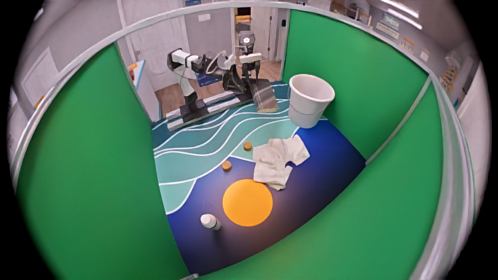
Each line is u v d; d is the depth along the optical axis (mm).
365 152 822
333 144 920
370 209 154
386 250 52
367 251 72
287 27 1002
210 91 2544
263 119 1058
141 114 843
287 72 1288
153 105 1771
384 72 530
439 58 1489
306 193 718
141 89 1365
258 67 651
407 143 223
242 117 1070
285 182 741
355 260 74
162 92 2596
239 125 1021
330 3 2655
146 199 503
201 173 792
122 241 227
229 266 480
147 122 934
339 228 194
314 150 892
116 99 505
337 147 903
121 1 1075
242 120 1051
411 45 2406
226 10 2113
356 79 718
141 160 623
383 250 55
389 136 615
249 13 5928
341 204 389
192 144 916
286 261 204
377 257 54
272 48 3152
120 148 448
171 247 470
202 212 653
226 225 618
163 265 328
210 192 724
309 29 852
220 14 2128
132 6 1290
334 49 764
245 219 640
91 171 234
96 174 252
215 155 868
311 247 201
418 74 346
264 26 2957
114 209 270
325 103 817
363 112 756
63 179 122
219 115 1083
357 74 697
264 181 747
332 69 852
